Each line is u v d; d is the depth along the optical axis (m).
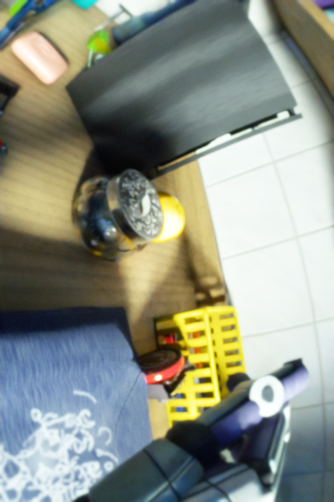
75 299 0.328
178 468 0.079
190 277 0.573
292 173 0.499
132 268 0.431
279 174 0.514
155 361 0.348
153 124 0.382
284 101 0.304
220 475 0.080
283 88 0.297
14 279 0.269
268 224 0.517
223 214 0.570
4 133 0.294
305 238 0.474
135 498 0.069
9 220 0.280
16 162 0.303
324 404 0.406
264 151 0.535
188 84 0.340
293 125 0.504
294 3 0.308
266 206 0.522
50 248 0.318
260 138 0.542
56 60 0.359
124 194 0.326
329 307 0.434
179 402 0.394
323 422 0.398
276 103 0.309
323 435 0.391
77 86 0.397
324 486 0.357
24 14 0.234
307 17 0.298
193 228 0.590
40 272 0.298
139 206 0.338
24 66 0.338
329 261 0.445
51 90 0.377
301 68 0.497
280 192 0.510
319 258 0.456
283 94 0.300
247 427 0.096
